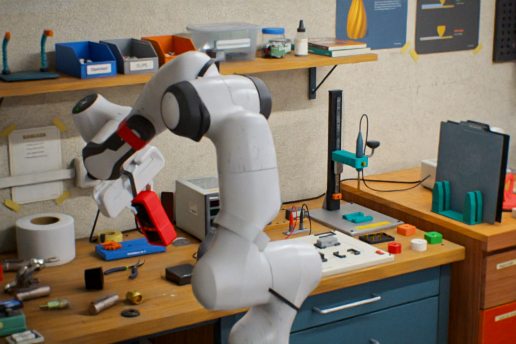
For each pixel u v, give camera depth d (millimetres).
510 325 2952
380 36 3392
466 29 3590
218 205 2877
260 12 3126
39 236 2696
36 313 2406
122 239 2948
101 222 2989
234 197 1820
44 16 2763
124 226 3033
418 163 3609
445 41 3551
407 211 3098
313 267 1876
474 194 2901
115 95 2926
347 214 3108
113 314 2400
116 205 2369
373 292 2770
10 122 2776
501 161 2886
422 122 3578
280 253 1855
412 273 2833
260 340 1857
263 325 1874
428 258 2809
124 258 2787
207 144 3126
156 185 3061
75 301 2480
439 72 3570
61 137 2865
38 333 2270
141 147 2083
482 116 3728
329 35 3284
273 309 1869
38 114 2814
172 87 1864
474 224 2914
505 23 3660
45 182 2863
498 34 3653
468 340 2949
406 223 3116
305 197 3372
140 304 2461
